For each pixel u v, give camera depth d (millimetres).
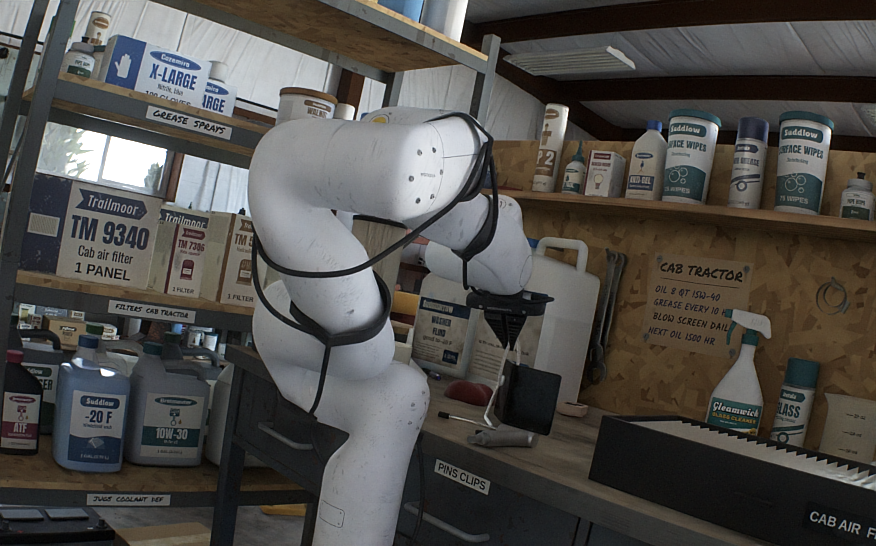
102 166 5458
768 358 1360
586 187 1641
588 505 858
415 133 628
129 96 1363
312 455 1307
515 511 964
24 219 1248
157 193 5825
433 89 7709
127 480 1477
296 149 652
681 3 5927
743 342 1301
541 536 926
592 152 1642
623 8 6380
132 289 1466
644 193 1558
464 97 8017
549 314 1502
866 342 1214
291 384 837
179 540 1856
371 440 796
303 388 839
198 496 1572
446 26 1935
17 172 1232
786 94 6638
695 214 1396
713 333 1456
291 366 821
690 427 998
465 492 1033
